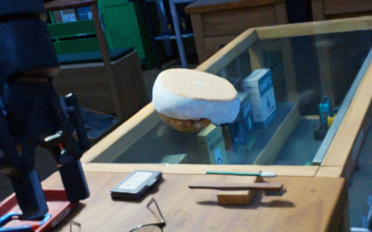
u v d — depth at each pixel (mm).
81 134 570
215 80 1299
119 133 1320
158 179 1026
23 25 499
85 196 547
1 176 3787
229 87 1260
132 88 4526
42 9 523
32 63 496
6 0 494
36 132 492
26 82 512
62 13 5979
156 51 5644
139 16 5637
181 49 4161
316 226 792
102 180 1083
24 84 509
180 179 1021
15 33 494
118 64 4358
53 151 552
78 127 570
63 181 554
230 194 889
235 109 1184
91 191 1045
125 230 885
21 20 499
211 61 1794
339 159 976
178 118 1144
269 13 3109
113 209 960
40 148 4166
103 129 4207
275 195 875
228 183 909
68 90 4546
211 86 1240
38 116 503
